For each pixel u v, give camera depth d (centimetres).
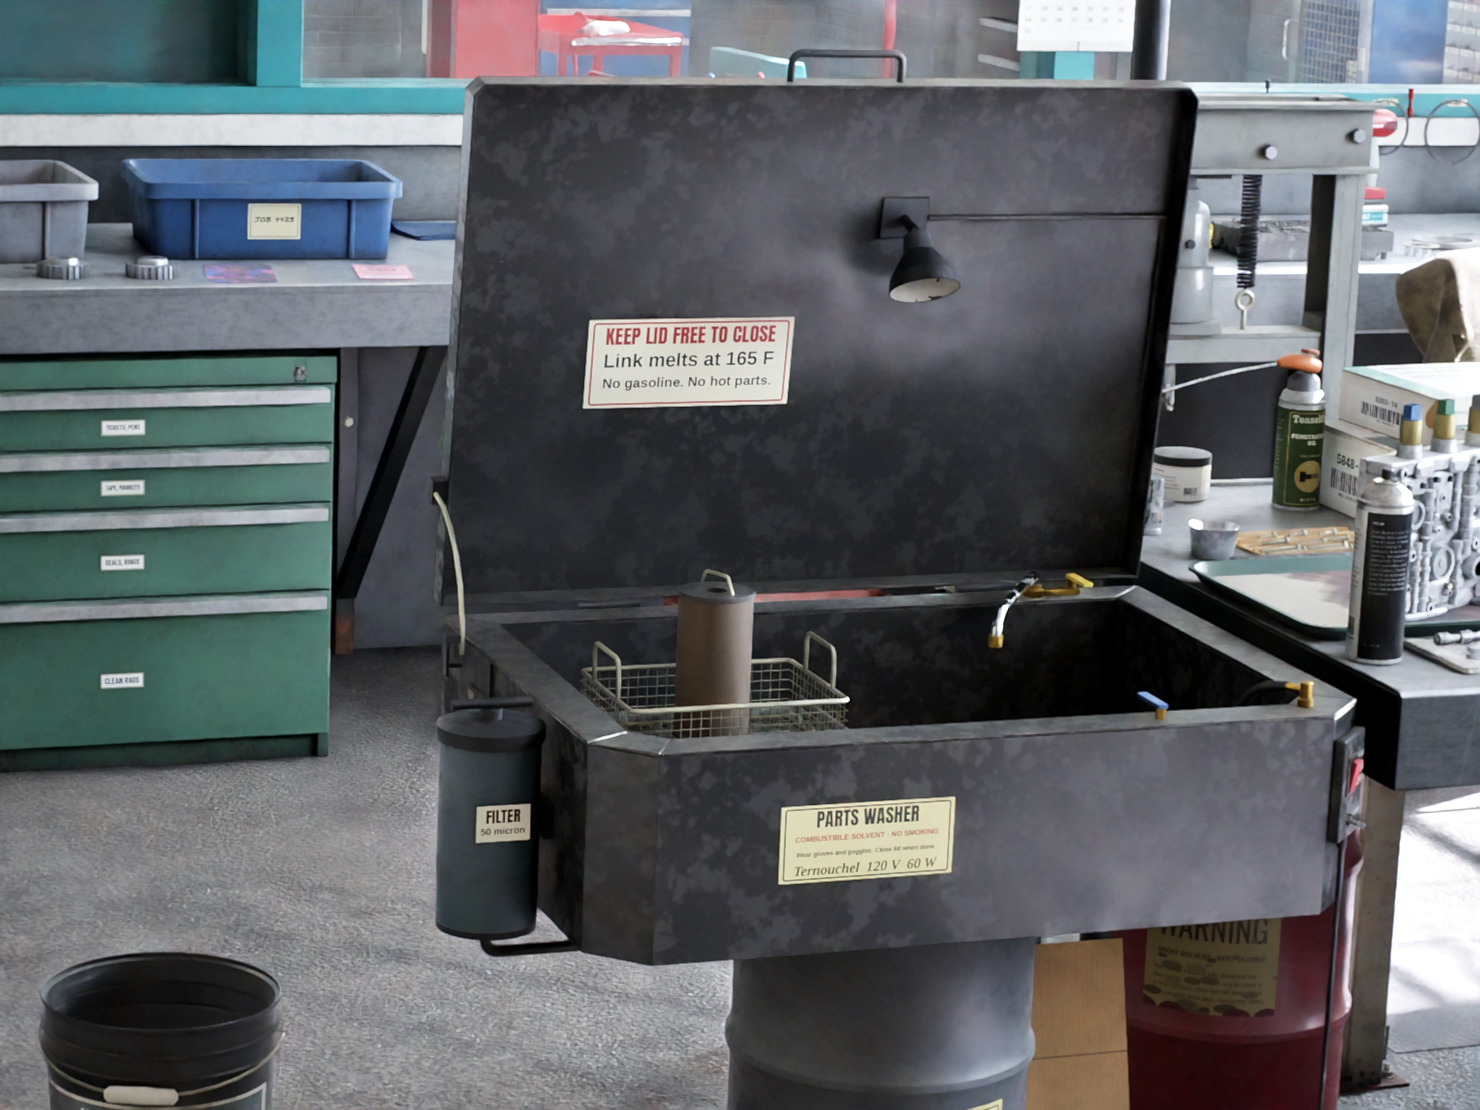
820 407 468.2
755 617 464.8
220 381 699.9
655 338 457.6
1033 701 480.2
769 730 438.6
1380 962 564.1
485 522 458.8
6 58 773.3
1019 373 475.7
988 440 477.6
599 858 405.7
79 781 701.6
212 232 722.4
